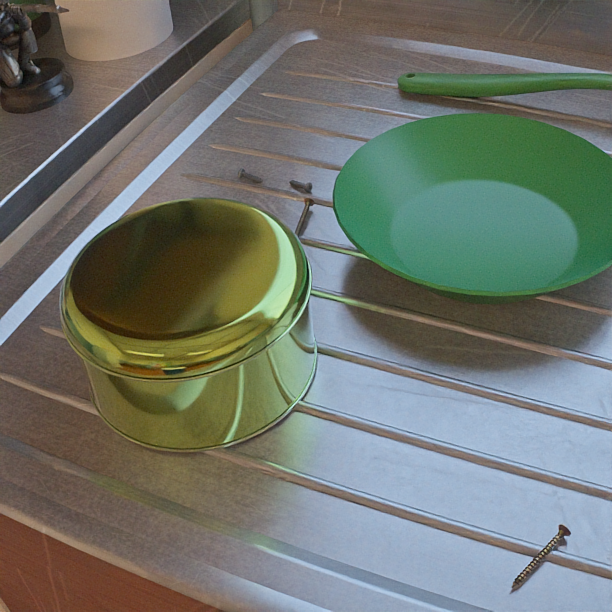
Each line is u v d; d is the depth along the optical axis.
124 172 0.655
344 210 0.547
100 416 0.476
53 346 0.526
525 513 0.414
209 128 0.706
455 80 0.700
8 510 0.426
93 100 0.727
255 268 0.447
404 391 0.479
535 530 0.406
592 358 0.483
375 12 0.823
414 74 0.720
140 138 0.688
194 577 0.392
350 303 0.534
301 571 0.393
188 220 0.482
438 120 0.615
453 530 0.408
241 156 0.670
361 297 0.539
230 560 0.399
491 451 0.444
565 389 0.471
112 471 0.451
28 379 0.502
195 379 0.416
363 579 0.388
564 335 0.502
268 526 0.420
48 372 0.509
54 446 0.466
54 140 0.682
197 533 0.412
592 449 0.439
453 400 0.472
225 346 0.414
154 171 0.658
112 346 0.416
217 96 0.734
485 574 0.391
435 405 0.470
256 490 0.437
